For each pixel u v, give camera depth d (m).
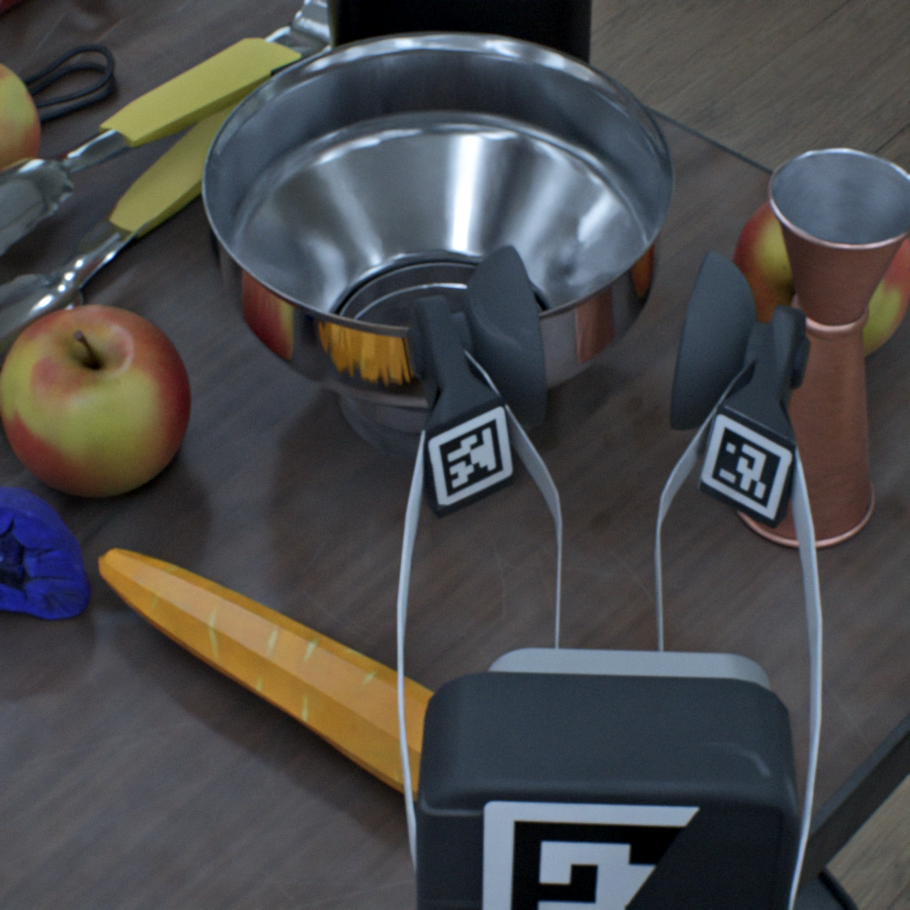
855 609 0.689
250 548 0.711
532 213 0.755
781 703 0.319
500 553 0.708
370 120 0.756
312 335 0.659
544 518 0.717
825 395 0.670
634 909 0.315
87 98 0.873
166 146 0.851
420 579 0.701
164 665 0.679
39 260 0.807
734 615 0.689
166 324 0.783
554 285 0.746
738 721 0.311
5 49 0.897
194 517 0.720
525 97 0.746
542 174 0.754
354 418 0.740
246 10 0.912
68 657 0.681
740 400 0.462
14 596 0.685
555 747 0.307
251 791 0.646
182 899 0.621
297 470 0.733
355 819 0.639
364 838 0.635
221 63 0.829
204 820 0.640
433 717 0.318
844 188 0.650
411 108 0.757
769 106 2.028
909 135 1.998
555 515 0.458
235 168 0.717
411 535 0.454
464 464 0.467
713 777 0.302
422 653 0.680
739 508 0.471
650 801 0.301
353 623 0.689
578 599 0.694
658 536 0.446
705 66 2.070
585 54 0.814
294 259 0.740
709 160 0.840
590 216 0.743
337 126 0.752
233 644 0.651
